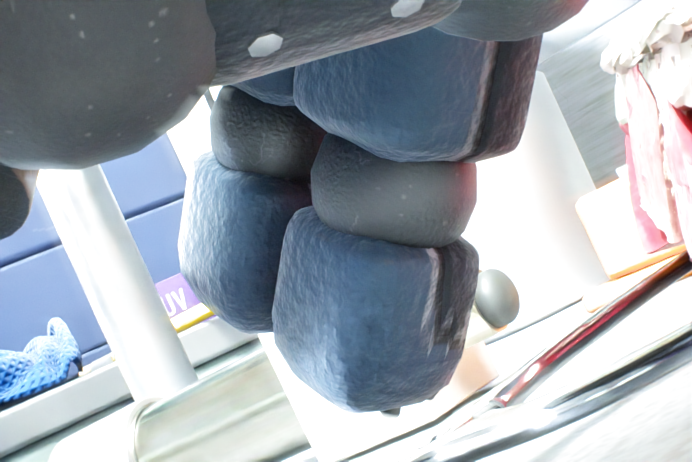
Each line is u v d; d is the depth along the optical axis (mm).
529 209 424
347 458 297
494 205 424
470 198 112
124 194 905
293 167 124
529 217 423
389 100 103
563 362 177
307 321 114
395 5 77
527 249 423
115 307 490
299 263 114
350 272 109
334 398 114
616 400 121
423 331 112
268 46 75
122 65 69
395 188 108
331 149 111
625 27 686
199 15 71
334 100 108
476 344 301
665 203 162
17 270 844
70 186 493
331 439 290
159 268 902
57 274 859
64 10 66
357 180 109
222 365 706
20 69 67
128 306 490
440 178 109
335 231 112
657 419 163
